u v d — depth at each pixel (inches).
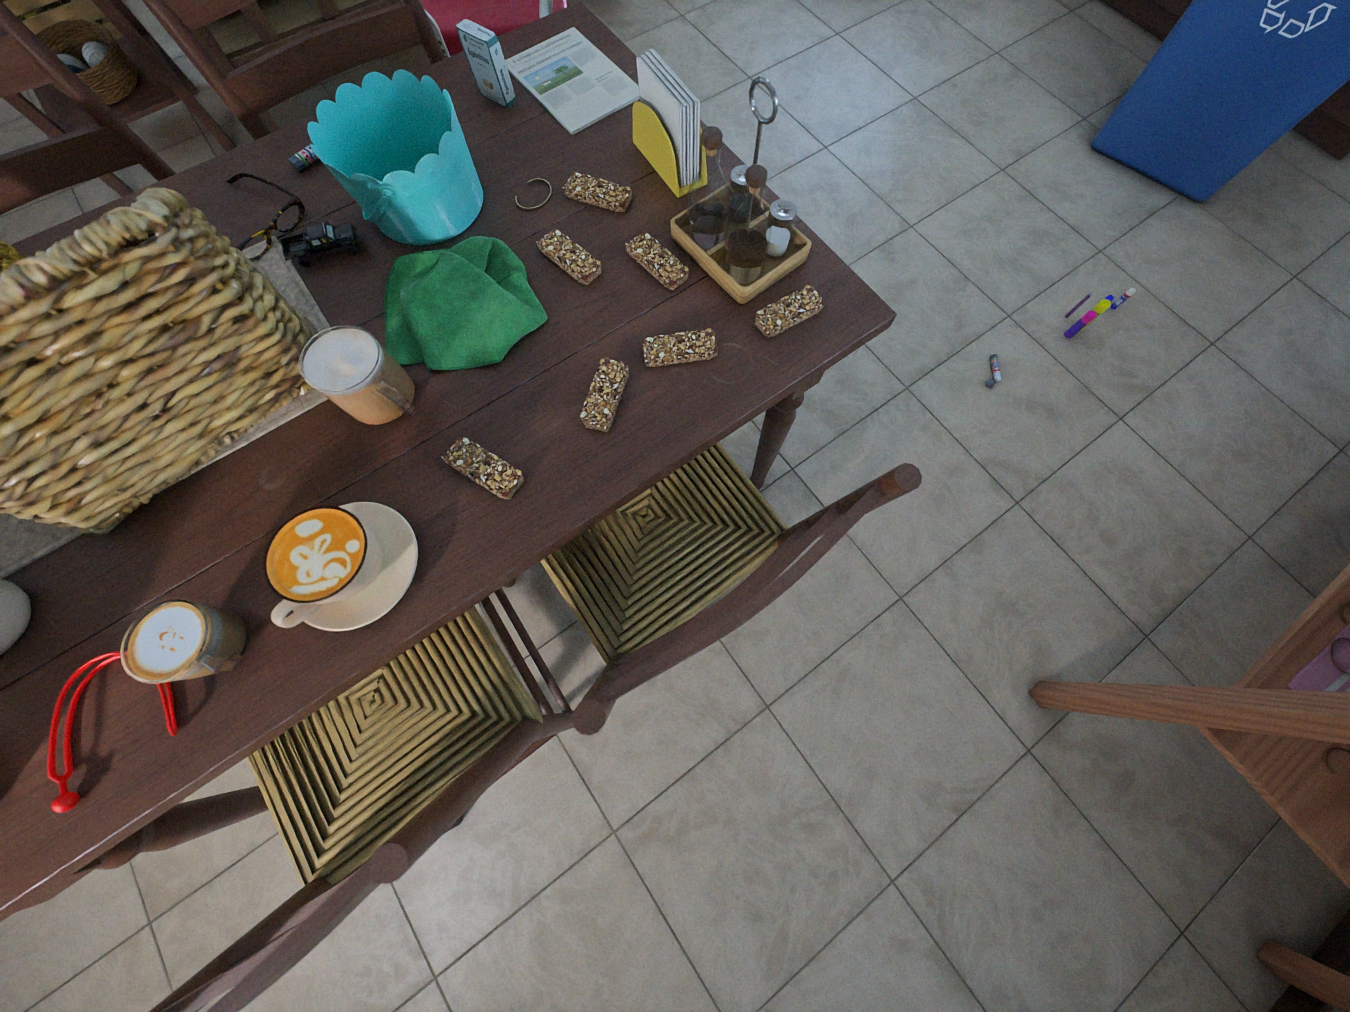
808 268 29.67
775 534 36.64
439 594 23.47
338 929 43.53
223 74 33.85
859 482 57.08
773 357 27.73
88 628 22.79
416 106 28.94
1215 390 61.45
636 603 34.95
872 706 49.71
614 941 43.52
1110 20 83.16
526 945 43.35
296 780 31.46
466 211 29.46
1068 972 43.27
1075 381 61.59
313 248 28.51
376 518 24.12
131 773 21.01
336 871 29.94
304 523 21.47
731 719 49.18
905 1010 42.31
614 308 28.60
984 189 71.16
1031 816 46.91
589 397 26.20
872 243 67.86
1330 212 70.68
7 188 32.45
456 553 24.09
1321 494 57.38
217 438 24.68
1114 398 60.90
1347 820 32.54
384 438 25.90
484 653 33.96
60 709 21.17
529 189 31.29
